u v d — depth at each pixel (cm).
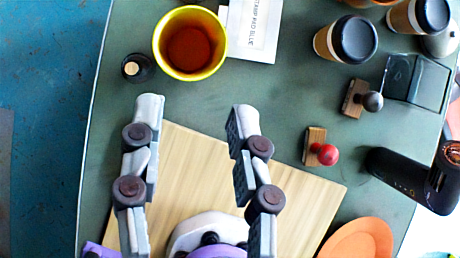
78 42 130.5
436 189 34.1
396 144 53.0
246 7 44.1
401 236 57.0
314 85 49.1
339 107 50.3
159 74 45.8
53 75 131.3
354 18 37.1
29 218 140.6
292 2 46.4
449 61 51.8
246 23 44.5
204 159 47.0
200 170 47.2
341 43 37.3
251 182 12.9
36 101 132.1
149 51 45.0
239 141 14.5
